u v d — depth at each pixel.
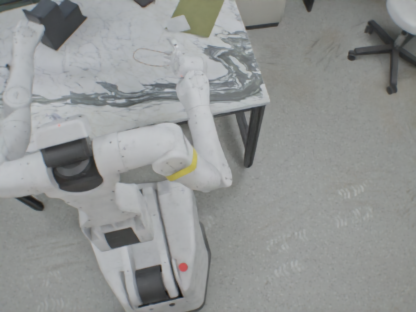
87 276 1.941
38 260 1.967
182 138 0.949
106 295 1.904
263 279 1.949
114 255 1.623
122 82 1.536
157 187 1.811
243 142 2.051
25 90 1.050
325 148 2.252
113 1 1.727
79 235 2.031
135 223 1.195
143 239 1.242
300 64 2.497
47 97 1.509
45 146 0.809
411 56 2.394
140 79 1.542
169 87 1.526
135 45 1.614
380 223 2.067
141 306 1.665
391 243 2.020
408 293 1.905
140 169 2.192
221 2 1.719
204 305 1.893
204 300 1.828
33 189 0.849
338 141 2.271
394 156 2.234
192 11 1.694
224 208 2.104
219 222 2.072
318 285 1.933
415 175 2.184
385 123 2.325
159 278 1.503
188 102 1.171
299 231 2.052
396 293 1.907
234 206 2.109
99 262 1.612
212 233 2.047
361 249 2.009
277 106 2.364
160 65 1.570
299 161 2.218
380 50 2.408
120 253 1.628
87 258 1.980
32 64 1.147
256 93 1.516
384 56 2.543
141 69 1.562
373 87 2.434
